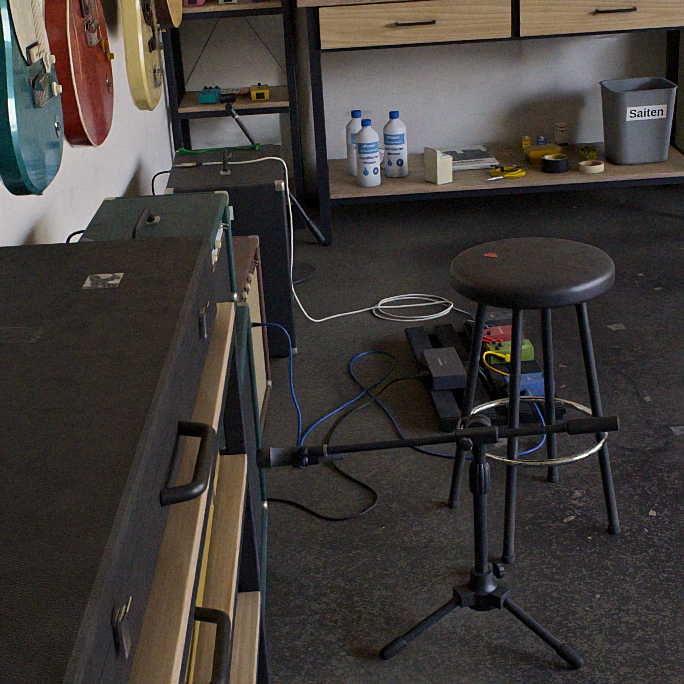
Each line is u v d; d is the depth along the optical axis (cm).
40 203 255.9
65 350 133.1
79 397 121.5
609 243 446.5
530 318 383.7
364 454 306.3
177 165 365.5
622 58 497.0
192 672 133.9
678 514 271.6
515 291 237.4
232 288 255.6
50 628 85.7
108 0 354.6
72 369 128.1
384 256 447.9
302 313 399.3
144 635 104.9
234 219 347.1
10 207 231.8
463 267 248.9
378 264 440.0
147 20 312.5
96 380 125.1
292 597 250.6
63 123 219.4
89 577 91.4
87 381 125.0
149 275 154.7
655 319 376.9
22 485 105.3
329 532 273.1
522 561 257.9
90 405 119.6
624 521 270.2
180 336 136.4
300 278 425.7
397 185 461.1
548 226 469.5
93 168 315.7
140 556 104.9
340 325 387.6
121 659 94.9
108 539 96.2
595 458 297.5
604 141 481.5
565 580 250.6
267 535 273.5
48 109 197.8
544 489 285.1
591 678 221.7
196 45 490.9
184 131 499.3
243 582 193.9
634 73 499.3
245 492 180.2
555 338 367.7
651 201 491.8
